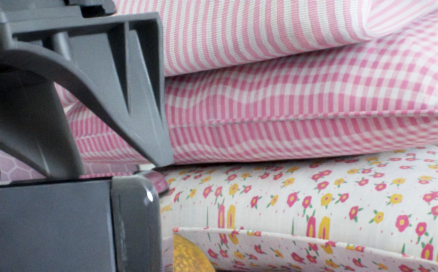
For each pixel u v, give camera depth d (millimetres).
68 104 837
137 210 263
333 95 579
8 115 500
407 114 523
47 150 511
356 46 594
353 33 550
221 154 703
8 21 395
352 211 596
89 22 429
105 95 450
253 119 645
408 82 537
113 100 453
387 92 544
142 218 263
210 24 648
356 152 603
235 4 628
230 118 671
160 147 470
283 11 585
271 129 636
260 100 643
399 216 570
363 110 556
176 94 736
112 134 814
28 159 501
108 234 262
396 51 565
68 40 425
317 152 624
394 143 567
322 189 630
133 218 263
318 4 565
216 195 704
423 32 580
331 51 610
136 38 474
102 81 450
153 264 263
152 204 264
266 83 643
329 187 628
